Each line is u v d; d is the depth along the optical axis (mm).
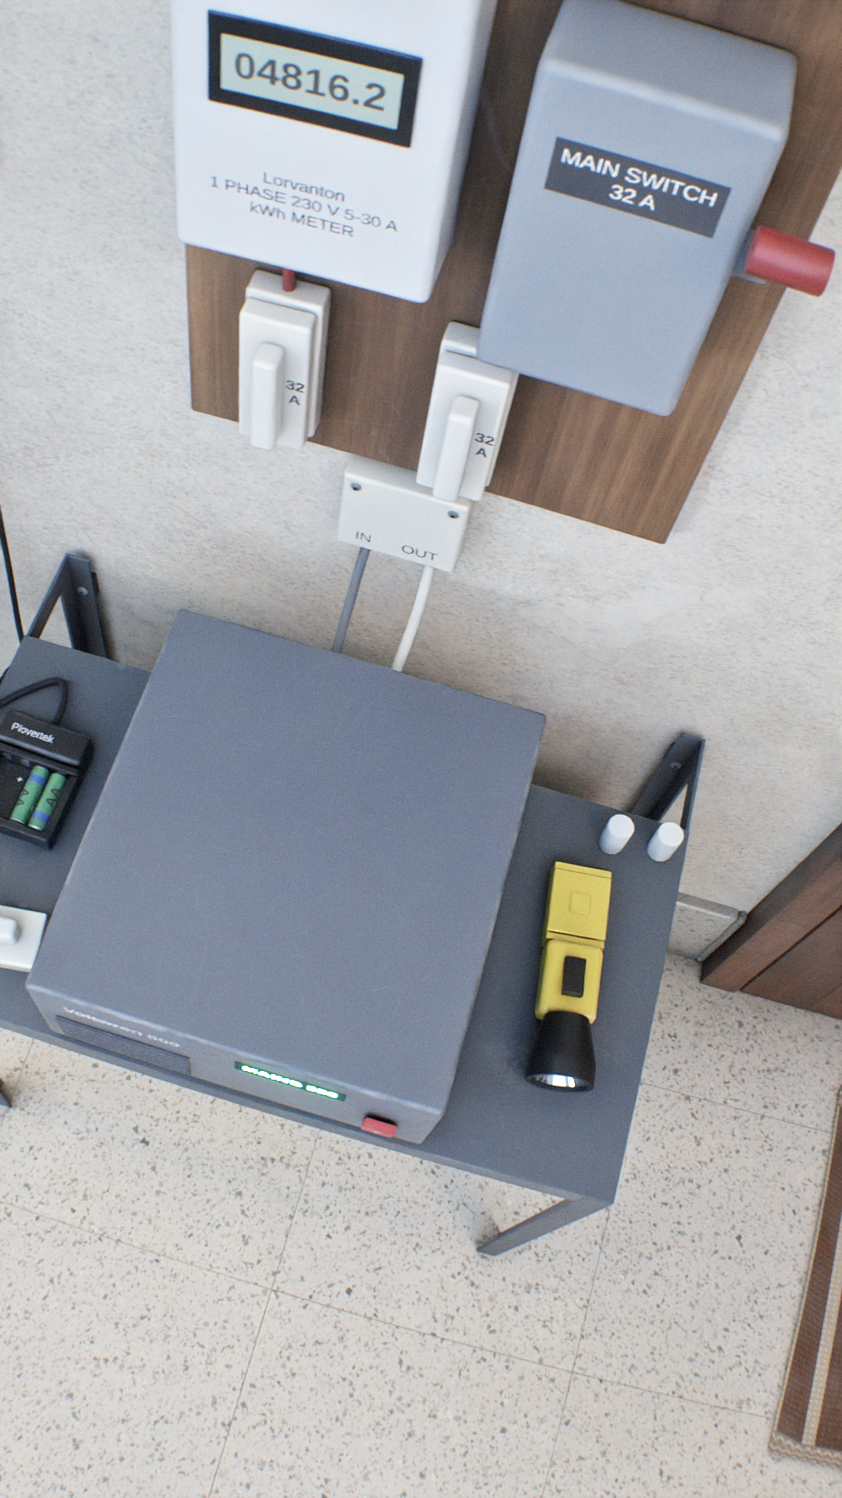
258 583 1084
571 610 999
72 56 656
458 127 558
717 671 1016
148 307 823
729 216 544
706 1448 1286
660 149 524
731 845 1270
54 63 662
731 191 533
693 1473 1273
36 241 791
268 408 767
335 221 621
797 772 1116
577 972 949
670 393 650
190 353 824
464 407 735
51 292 831
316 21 521
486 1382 1297
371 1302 1322
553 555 944
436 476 786
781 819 1197
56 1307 1282
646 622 985
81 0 622
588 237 577
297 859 860
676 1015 1499
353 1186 1374
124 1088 1392
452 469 772
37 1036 932
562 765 1220
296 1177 1371
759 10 519
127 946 821
